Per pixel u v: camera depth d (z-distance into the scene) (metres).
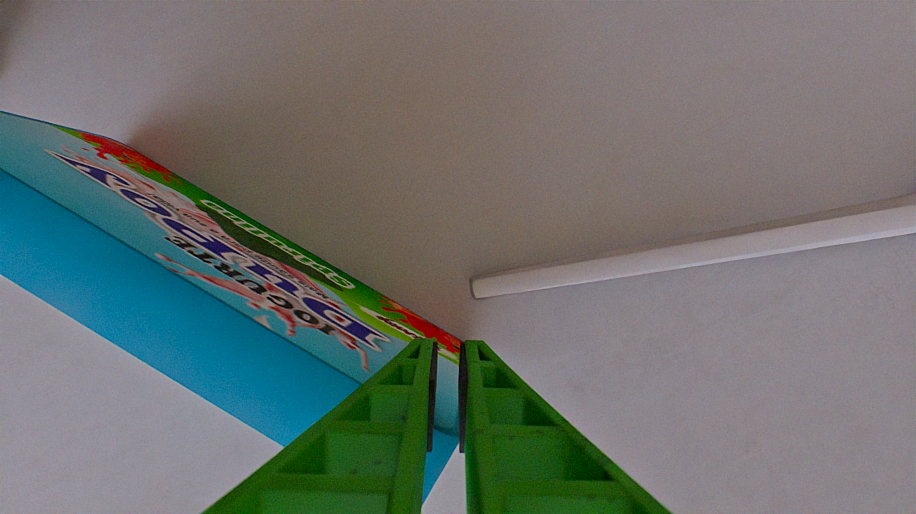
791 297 0.165
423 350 0.096
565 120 0.168
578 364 0.169
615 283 0.168
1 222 0.099
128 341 0.098
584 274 0.161
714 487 0.168
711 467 0.168
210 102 0.175
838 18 0.162
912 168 0.162
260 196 0.175
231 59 0.174
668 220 0.167
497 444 0.065
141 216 0.117
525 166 0.169
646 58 0.166
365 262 0.173
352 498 0.052
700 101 0.165
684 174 0.166
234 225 0.154
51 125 0.148
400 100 0.171
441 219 0.171
